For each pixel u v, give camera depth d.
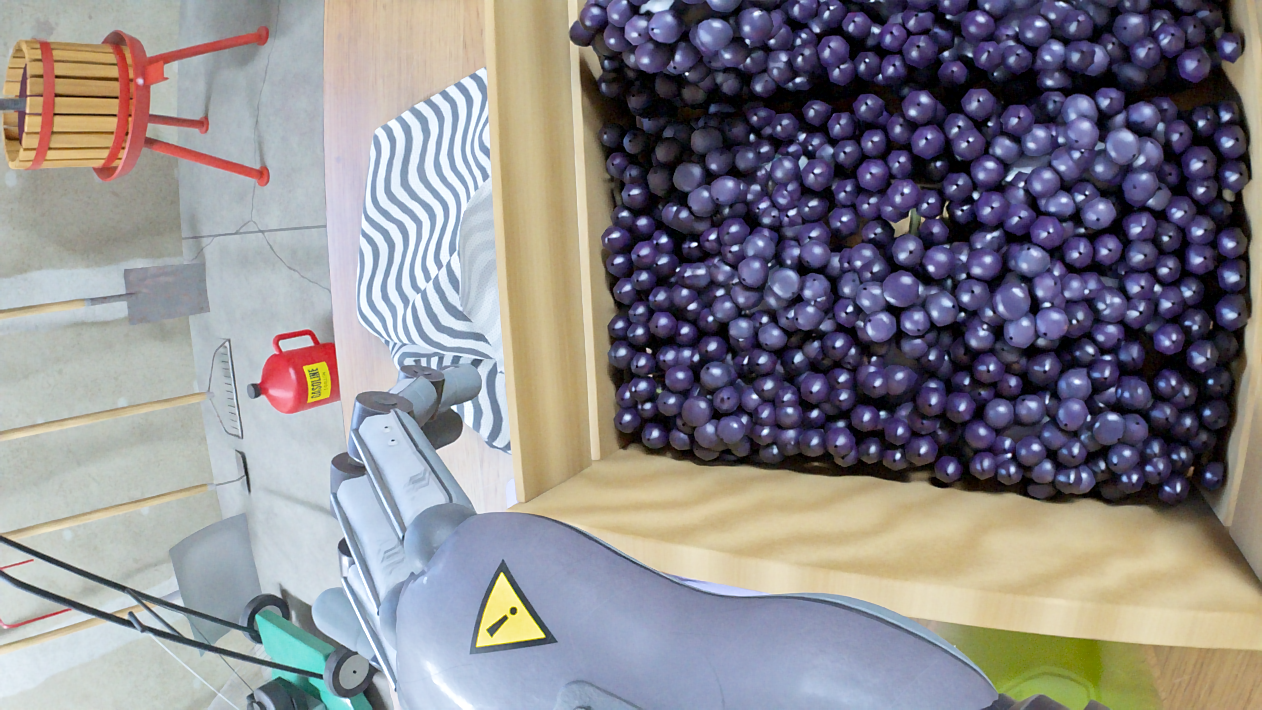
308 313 1.799
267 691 1.850
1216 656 0.281
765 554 0.259
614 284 0.386
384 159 0.501
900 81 0.282
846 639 0.085
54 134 1.256
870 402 0.330
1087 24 0.222
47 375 1.751
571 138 0.340
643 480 0.349
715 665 0.087
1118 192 0.243
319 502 1.953
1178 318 0.237
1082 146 0.233
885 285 0.286
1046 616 0.201
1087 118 0.233
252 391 1.545
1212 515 0.236
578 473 0.363
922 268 0.284
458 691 0.104
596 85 0.357
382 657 0.140
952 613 0.219
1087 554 0.225
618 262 0.360
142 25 1.862
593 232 0.364
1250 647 0.163
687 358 0.356
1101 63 0.226
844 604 0.093
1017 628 0.207
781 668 0.083
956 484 0.311
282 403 1.598
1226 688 0.278
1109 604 0.190
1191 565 0.201
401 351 0.521
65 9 1.611
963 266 0.277
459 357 0.499
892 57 0.278
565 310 0.345
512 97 0.297
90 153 1.381
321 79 1.617
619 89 0.345
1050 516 0.263
